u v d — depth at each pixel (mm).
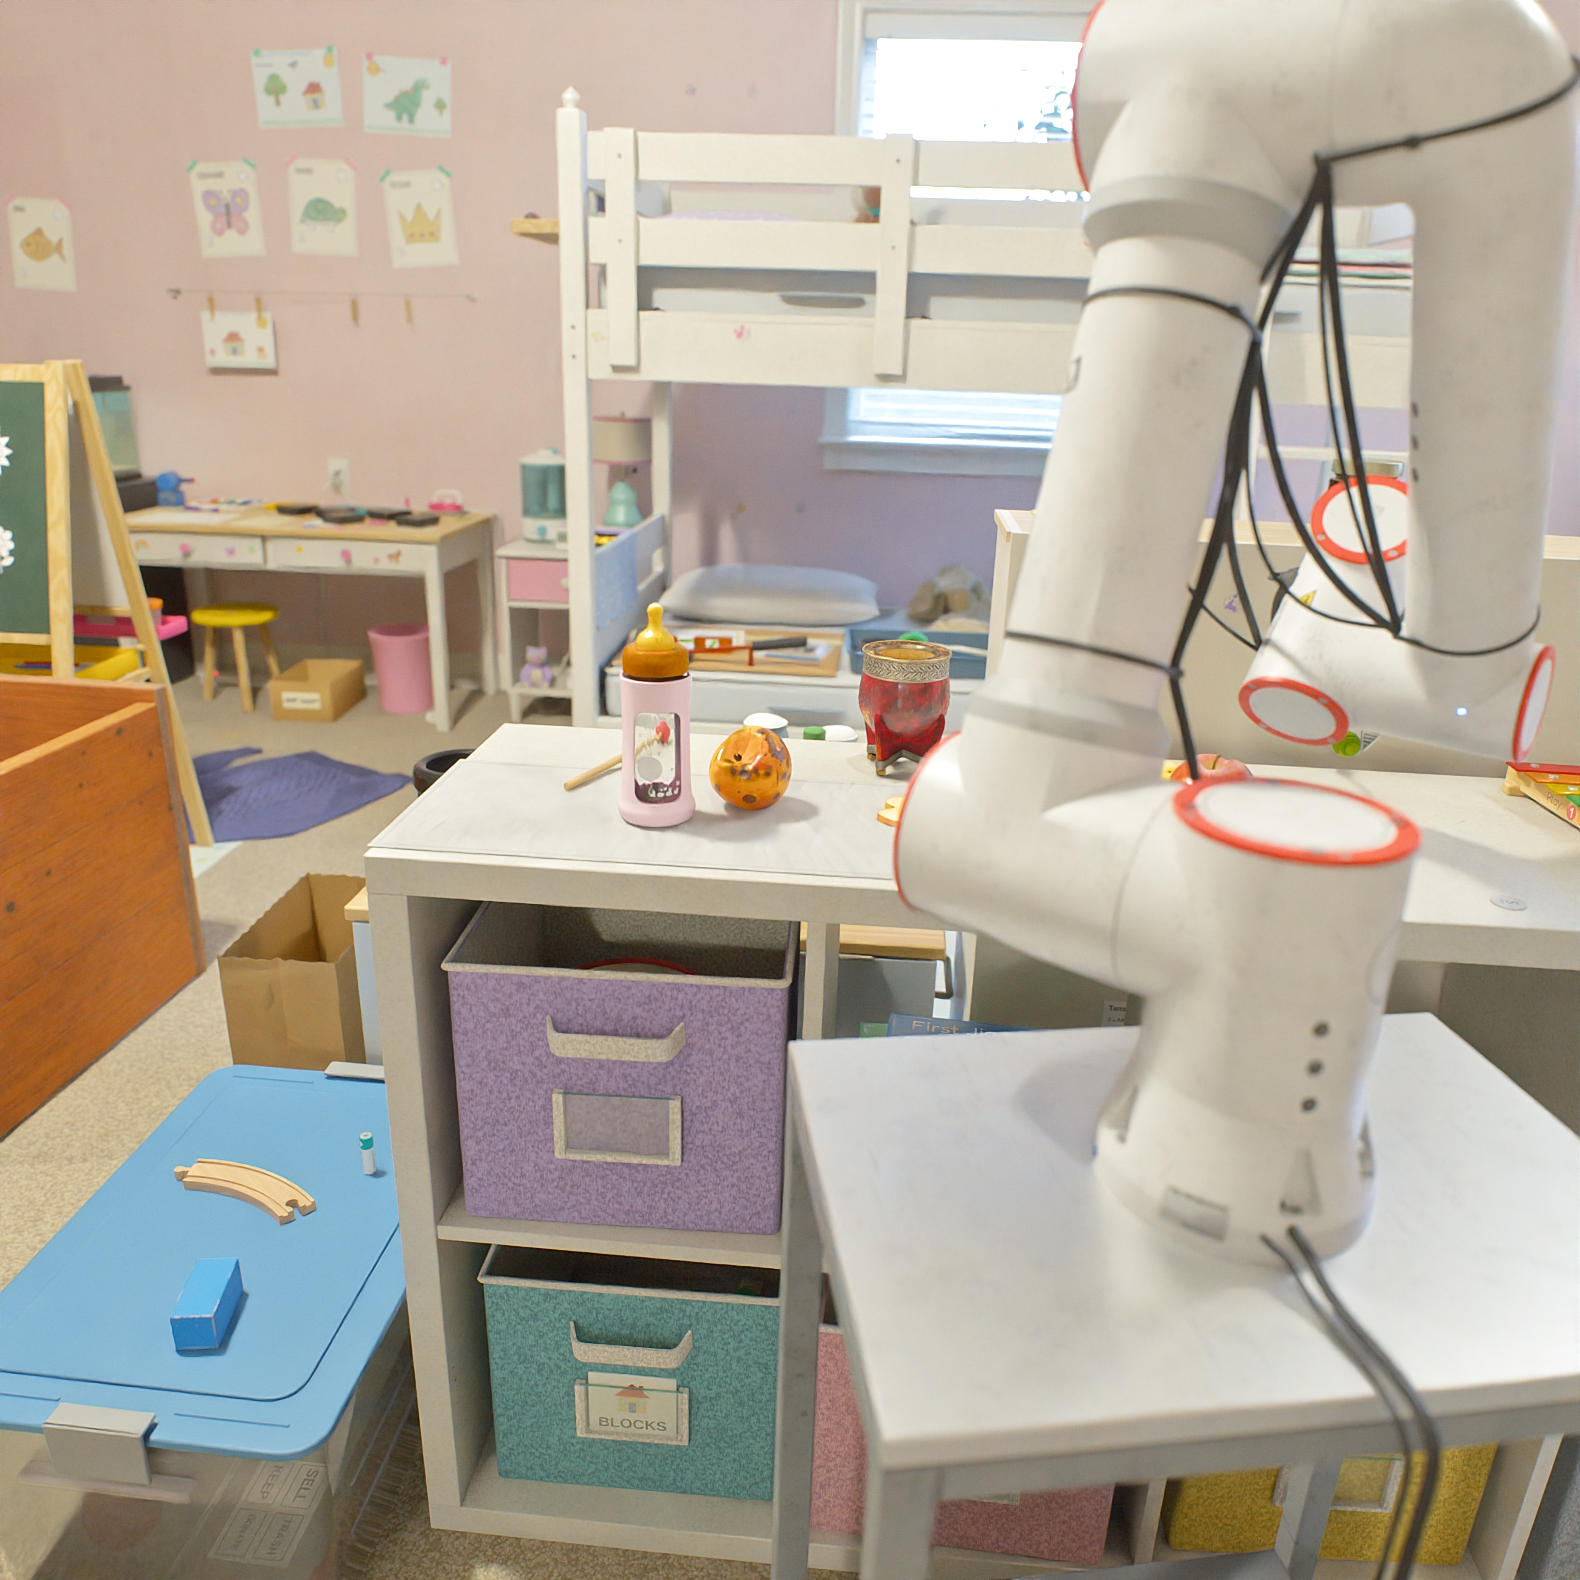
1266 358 2449
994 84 3660
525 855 1041
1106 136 663
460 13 3708
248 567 3799
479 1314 1314
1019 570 1334
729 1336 1229
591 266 3920
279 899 1910
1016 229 2488
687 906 1025
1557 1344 568
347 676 4078
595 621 2865
